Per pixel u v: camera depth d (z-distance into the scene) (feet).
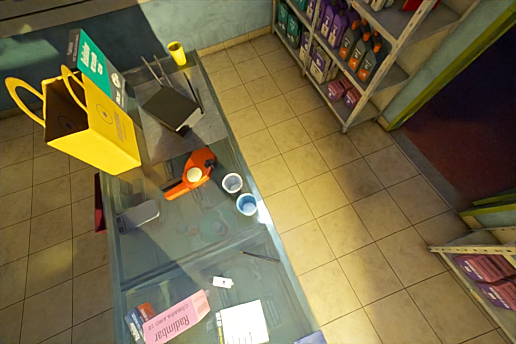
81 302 4.957
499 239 4.468
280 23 7.387
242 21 7.360
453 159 5.549
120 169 2.641
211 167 2.524
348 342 4.262
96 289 5.032
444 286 4.510
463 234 4.858
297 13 6.025
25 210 5.988
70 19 5.698
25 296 5.125
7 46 5.830
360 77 4.779
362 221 5.124
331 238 5.032
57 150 6.715
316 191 5.511
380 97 5.727
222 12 6.871
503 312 4.047
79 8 5.578
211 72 7.530
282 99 6.787
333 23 4.948
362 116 5.908
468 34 3.696
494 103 6.079
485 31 3.502
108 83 2.808
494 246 3.522
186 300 1.762
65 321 4.843
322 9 5.146
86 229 5.626
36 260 5.425
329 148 5.966
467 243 4.495
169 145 2.809
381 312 4.406
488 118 5.918
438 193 5.243
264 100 6.832
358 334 4.297
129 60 7.070
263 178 5.776
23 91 6.842
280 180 5.713
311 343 1.871
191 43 7.338
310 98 6.711
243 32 7.713
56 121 2.162
